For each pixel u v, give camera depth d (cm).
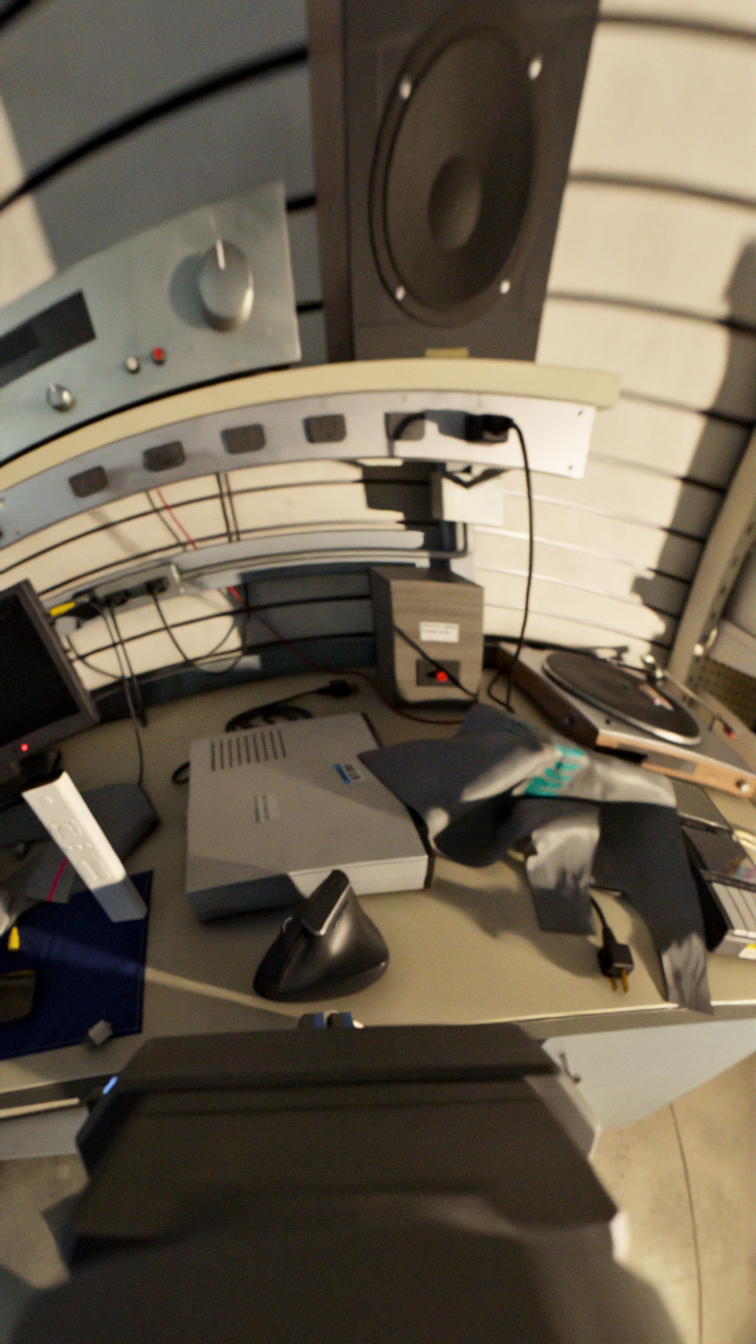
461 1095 7.7
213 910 40.0
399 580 29.0
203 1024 38.5
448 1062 8.3
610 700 34.1
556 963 33.7
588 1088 62.0
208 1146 7.2
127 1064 9.9
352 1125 7.3
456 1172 6.0
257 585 41.4
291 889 37.9
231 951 40.2
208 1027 38.3
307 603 44.8
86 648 49.3
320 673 55.6
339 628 49.1
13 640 35.3
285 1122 7.6
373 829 35.9
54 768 59.8
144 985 41.0
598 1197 5.1
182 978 40.4
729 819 33.7
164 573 34.9
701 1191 91.9
